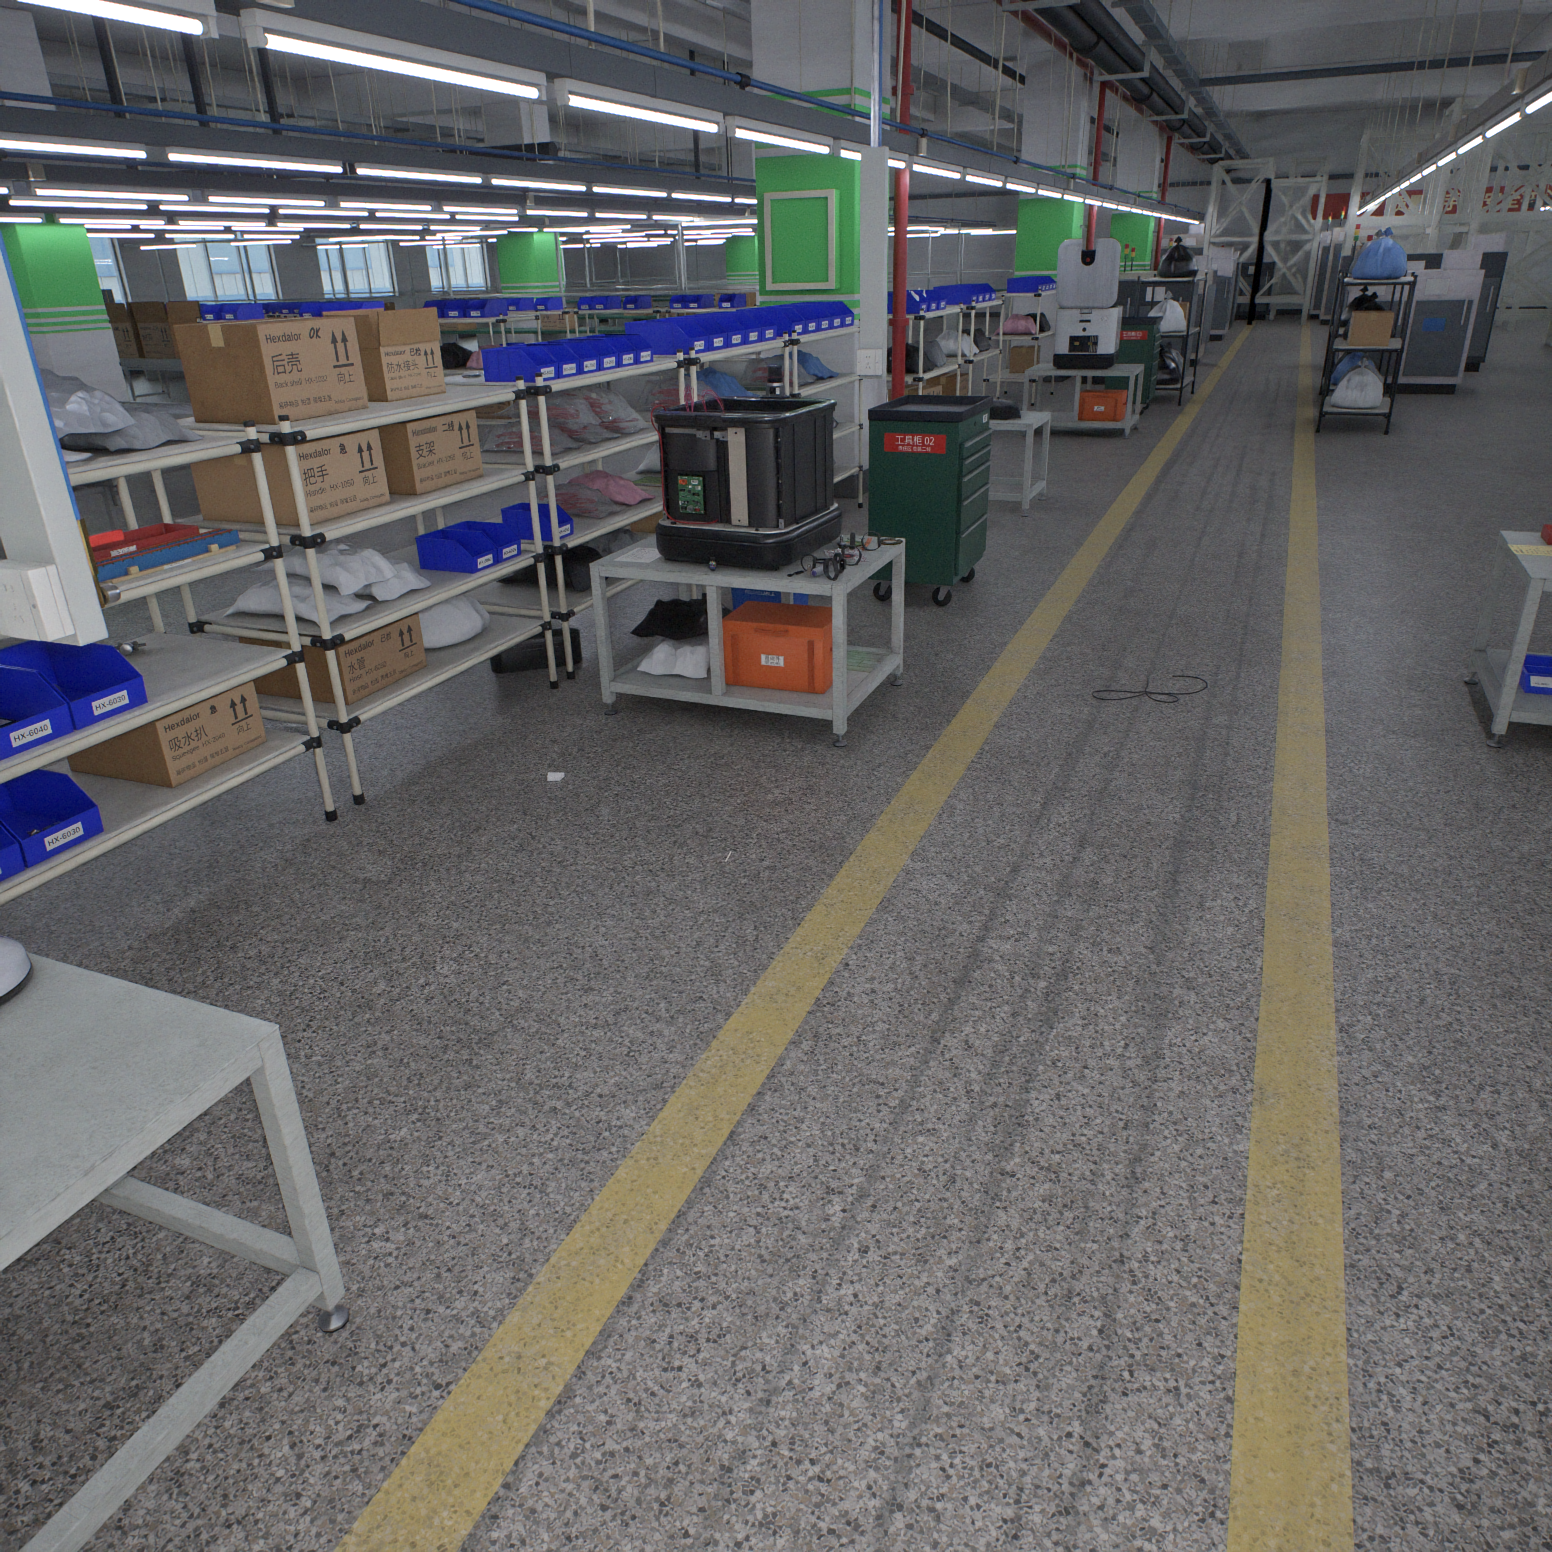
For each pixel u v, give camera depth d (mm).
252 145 6090
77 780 3262
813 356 7351
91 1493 1508
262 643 3794
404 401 3901
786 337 6415
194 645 3480
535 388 4368
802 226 7613
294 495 3349
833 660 3973
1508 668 3829
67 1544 1462
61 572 1354
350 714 3690
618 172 9314
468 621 4322
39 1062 1610
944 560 5539
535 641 4929
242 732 3400
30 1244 1356
